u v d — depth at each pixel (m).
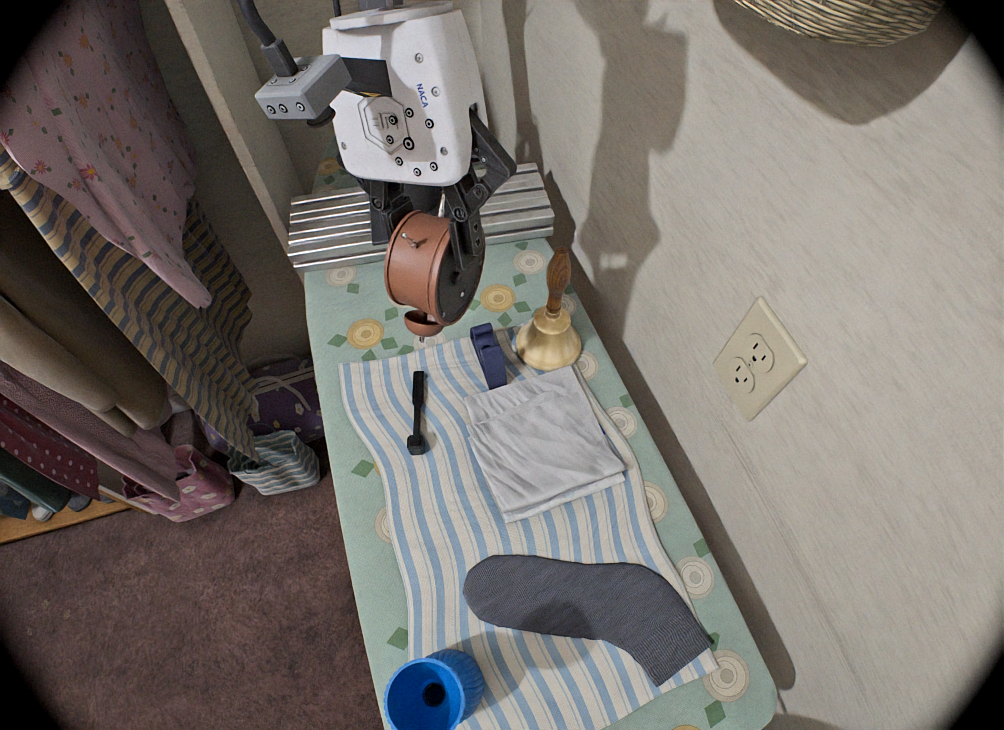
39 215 0.457
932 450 0.283
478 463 0.549
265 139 0.766
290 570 1.330
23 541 1.344
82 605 1.260
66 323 0.589
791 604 0.476
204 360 0.799
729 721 0.419
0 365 0.590
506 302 0.665
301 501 1.429
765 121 0.343
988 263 0.221
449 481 0.539
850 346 0.330
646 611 0.464
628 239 0.608
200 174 0.971
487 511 0.522
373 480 0.542
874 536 0.348
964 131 0.211
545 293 0.673
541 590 0.475
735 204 0.404
